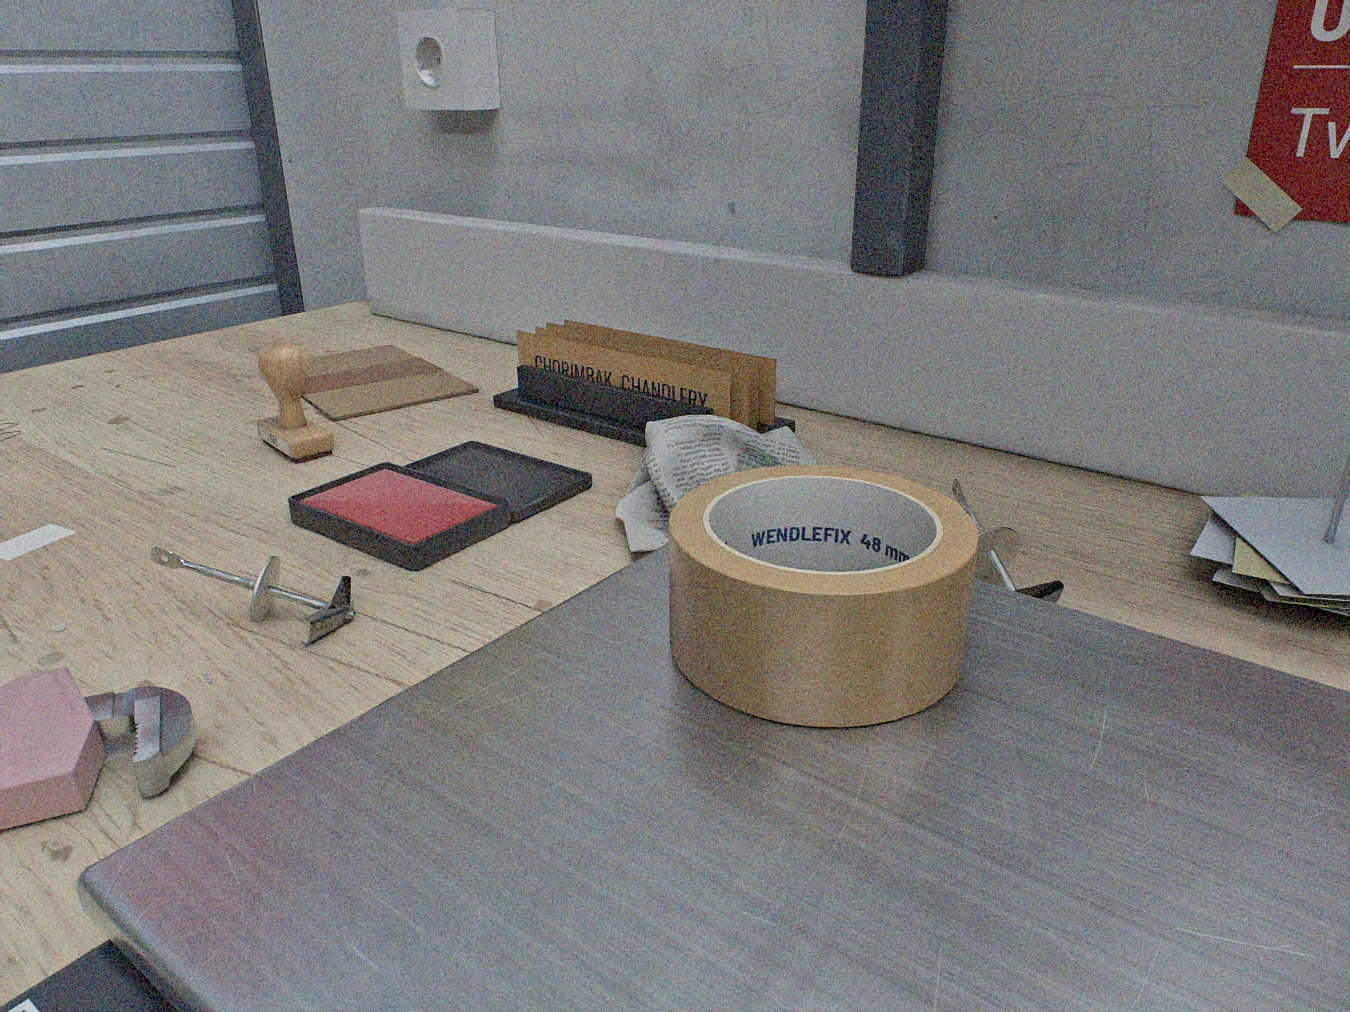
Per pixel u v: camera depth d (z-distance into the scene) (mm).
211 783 364
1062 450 647
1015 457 666
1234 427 579
